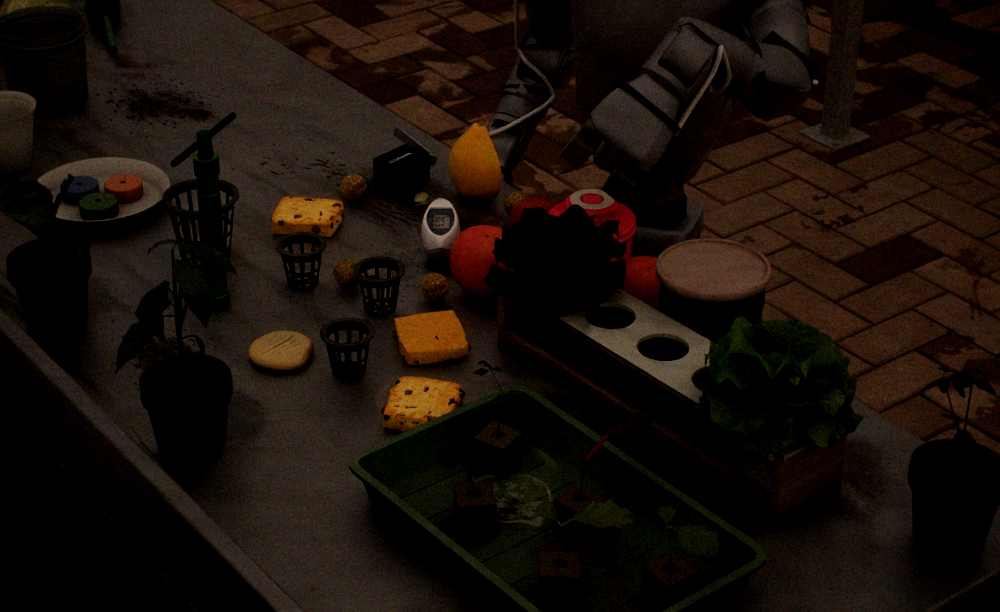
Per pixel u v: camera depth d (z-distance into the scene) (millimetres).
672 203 2455
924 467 1751
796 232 4052
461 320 2100
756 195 4198
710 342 1800
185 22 2830
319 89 2625
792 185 4239
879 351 3643
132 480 1708
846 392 1751
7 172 2394
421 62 4818
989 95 4656
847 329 3712
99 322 2094
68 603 2625
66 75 2531
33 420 1895
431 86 4690
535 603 1682
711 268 1966
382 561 1736
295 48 4891
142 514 1715
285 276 2182
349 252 2231
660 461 1871
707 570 1722
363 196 2350
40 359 1843
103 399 1963
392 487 1827
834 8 4292
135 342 1796
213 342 2059
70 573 2681
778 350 1775
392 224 2290
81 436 1788
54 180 2362
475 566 1658
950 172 4297
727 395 1792
